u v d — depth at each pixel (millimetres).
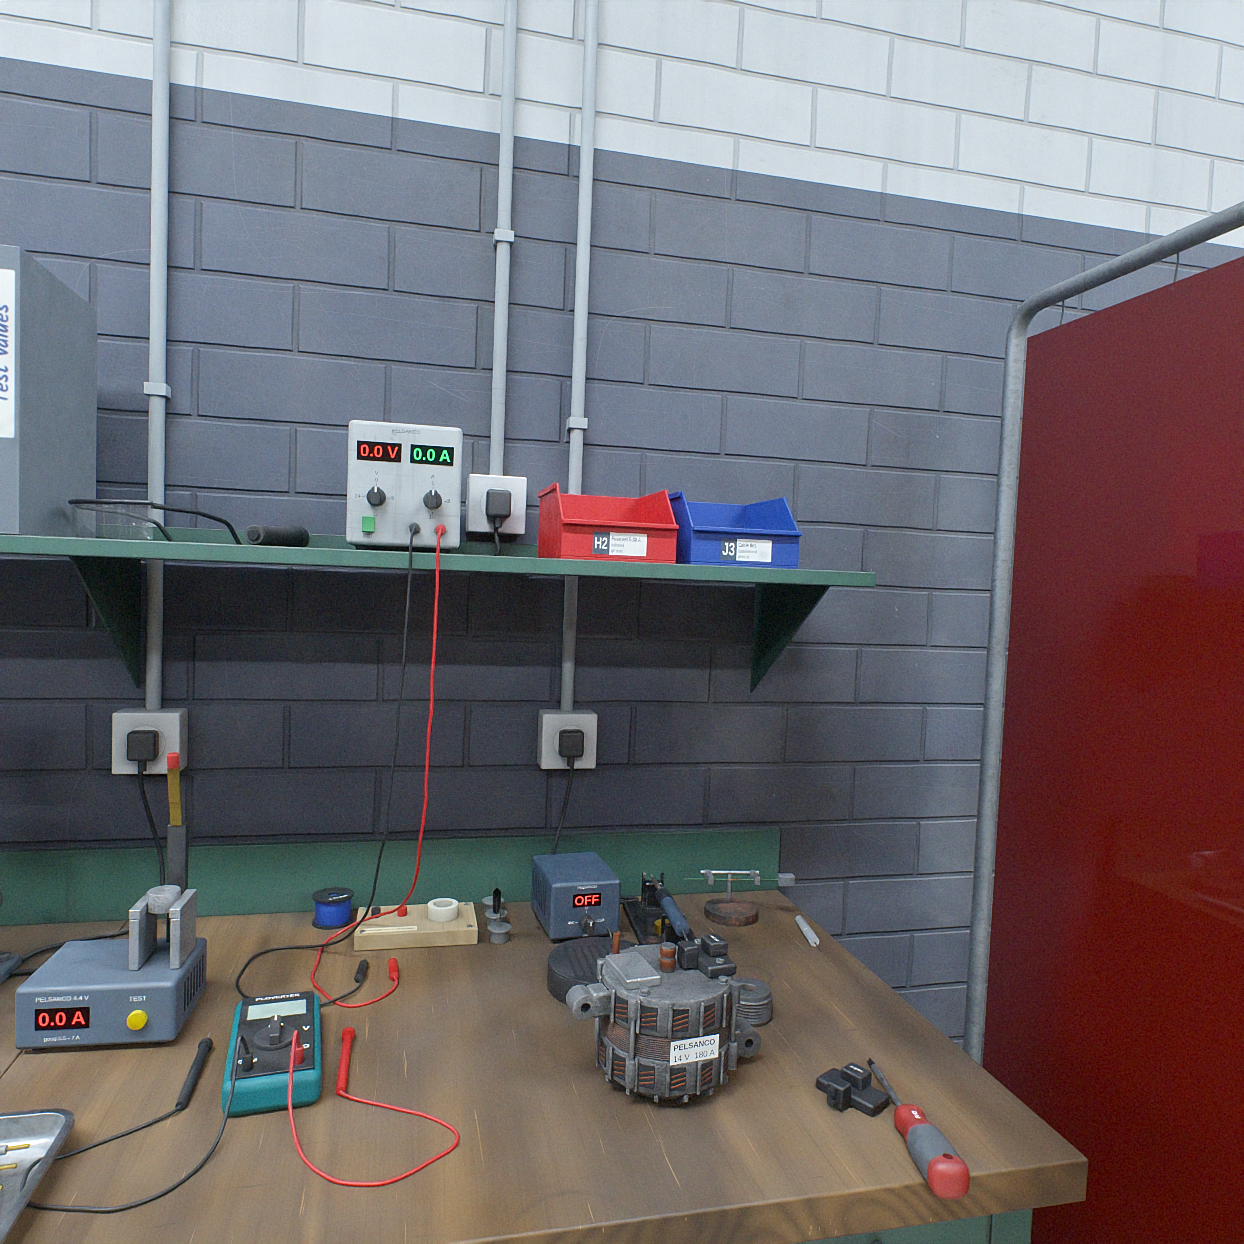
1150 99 1548
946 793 1536
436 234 1287
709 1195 714
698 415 1394
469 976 1086
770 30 1384
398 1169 731
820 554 1455
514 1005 1017
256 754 1272
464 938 1175
